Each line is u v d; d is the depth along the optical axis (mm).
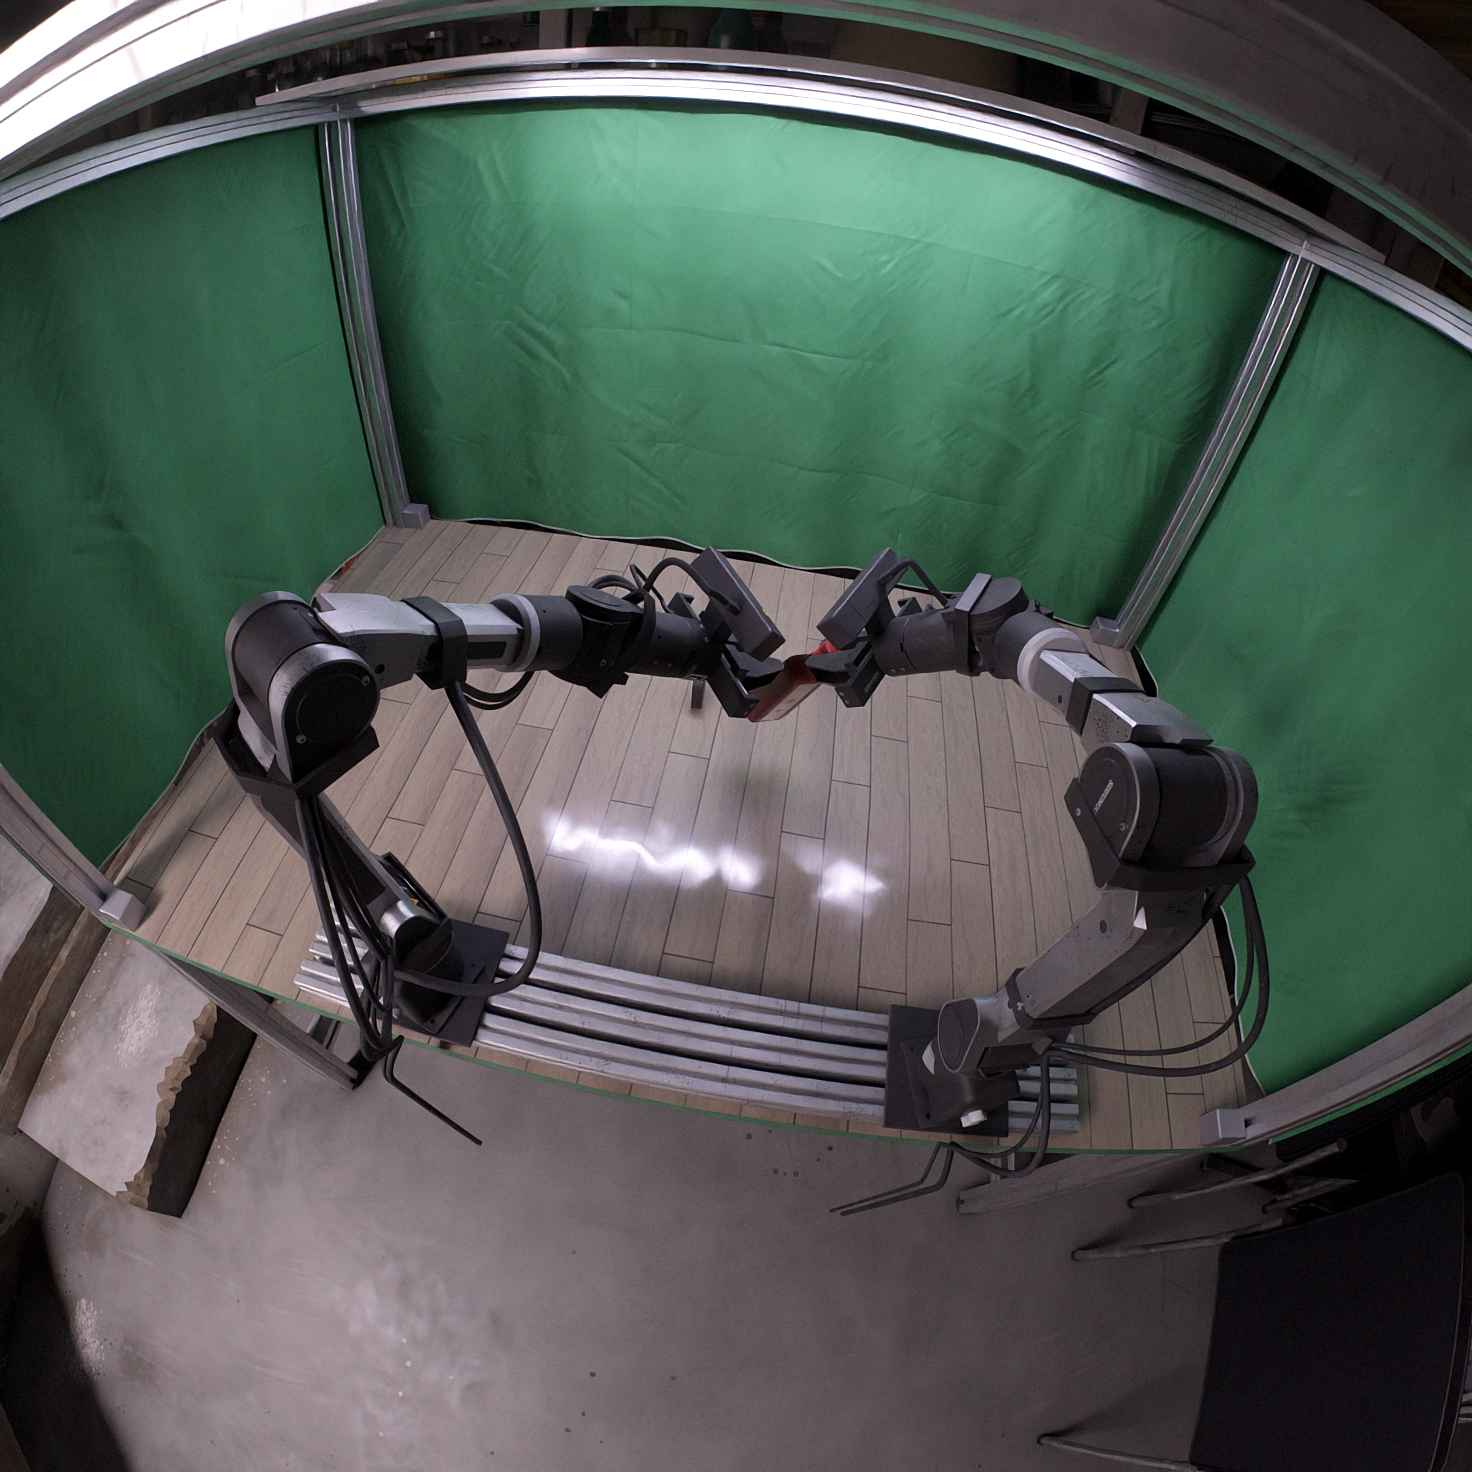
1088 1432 891
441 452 1149
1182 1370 958
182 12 73
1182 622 1045
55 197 370
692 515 1204
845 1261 1171
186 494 752
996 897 815
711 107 708
